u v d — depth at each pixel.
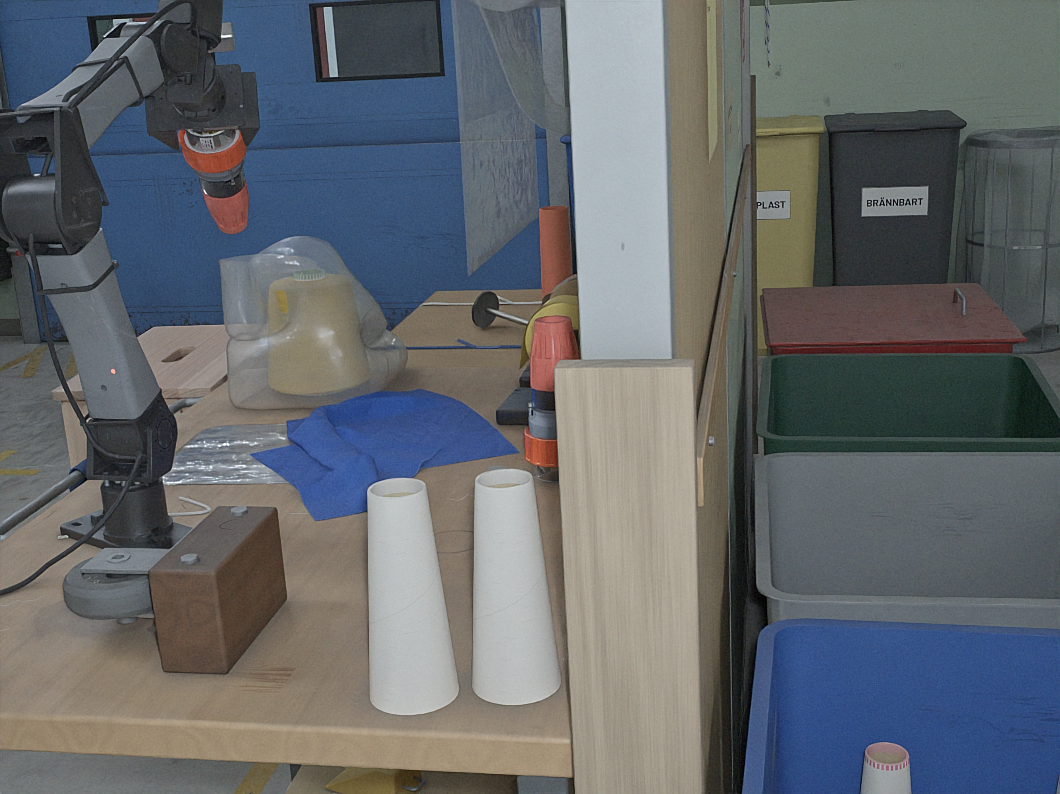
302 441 1.677
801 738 1.565
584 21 0.819
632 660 0.912
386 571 1.022
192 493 1.566
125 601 1.157
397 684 1.040
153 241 5.965
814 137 4.972
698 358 1.206
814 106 5.464
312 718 1.048
